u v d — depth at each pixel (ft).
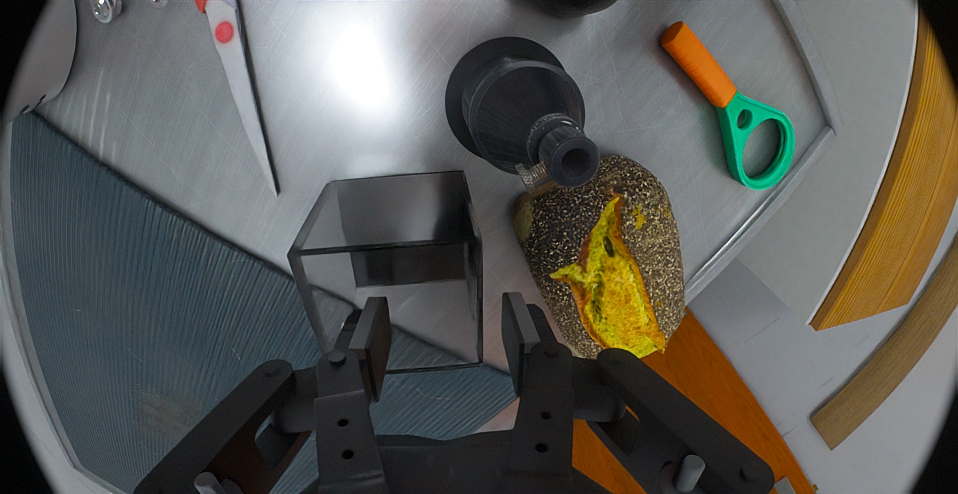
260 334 0.812
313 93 0.577
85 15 0.380
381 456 0.226
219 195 0.641
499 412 1.090
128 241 0.630
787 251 1.972
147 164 0.575
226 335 0.802
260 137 0.580
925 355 1.787
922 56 0.865
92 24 0.397
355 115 0.610
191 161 0.594
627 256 0.636
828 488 2.076
